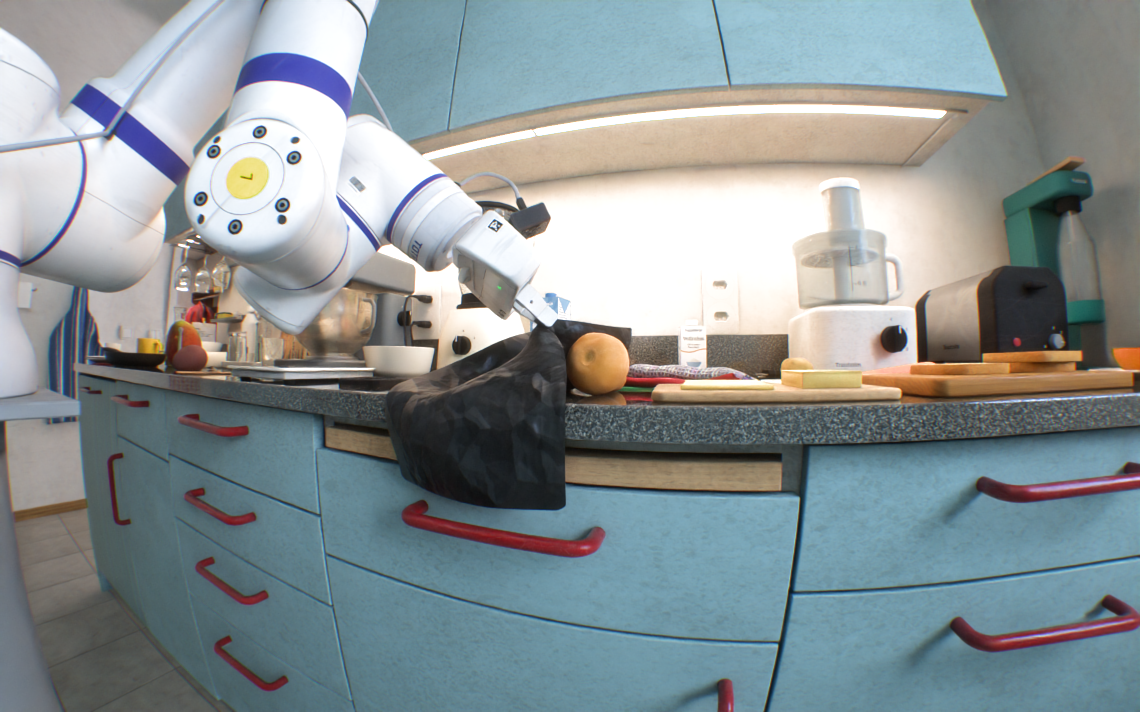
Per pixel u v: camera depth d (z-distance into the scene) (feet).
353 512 1.402
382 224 1.267
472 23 2.432
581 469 1.158
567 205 3.361
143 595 2.291
